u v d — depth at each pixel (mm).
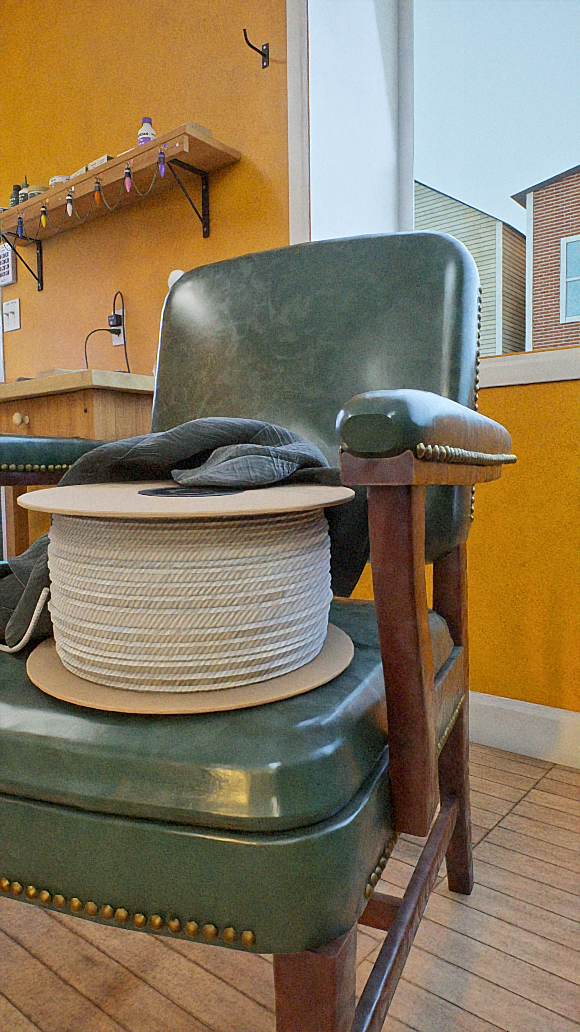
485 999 800
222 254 1966
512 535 1478
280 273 1000
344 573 663
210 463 658
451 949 884
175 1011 788
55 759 477
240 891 436
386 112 2032
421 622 486
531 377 1426
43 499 533
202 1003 800
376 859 505
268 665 517
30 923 947
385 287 922
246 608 495
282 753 446
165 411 1057
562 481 1406
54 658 574
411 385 892
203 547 483
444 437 463
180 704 479
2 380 2746
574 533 1397
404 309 908
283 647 522
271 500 520
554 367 1397
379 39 1993
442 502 864
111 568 488
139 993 816
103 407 1597
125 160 1897
